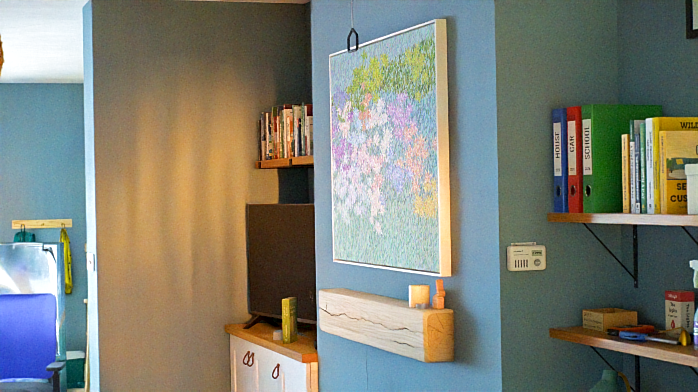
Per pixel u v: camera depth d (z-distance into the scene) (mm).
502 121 3825
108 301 6607
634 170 3463
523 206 3846
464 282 4061
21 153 11327
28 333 7968
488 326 3901
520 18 3844
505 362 3828
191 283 6745
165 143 6702
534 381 3858
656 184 3345
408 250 4400
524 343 3847
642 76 3819
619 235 3951
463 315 4073
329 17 5264
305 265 6173
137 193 6655
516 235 3839
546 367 3871
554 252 3879
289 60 6916
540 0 3865
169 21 6709
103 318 6599
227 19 6807
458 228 4096
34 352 7965
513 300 3836
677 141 3316
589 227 3917
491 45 3842
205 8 6769
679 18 3630
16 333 7966
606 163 3631
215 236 6786
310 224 6122
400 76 4436
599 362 3928
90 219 6758
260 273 6590
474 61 3957
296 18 6928
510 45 3833
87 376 7642
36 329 7970
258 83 6861
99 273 6593
